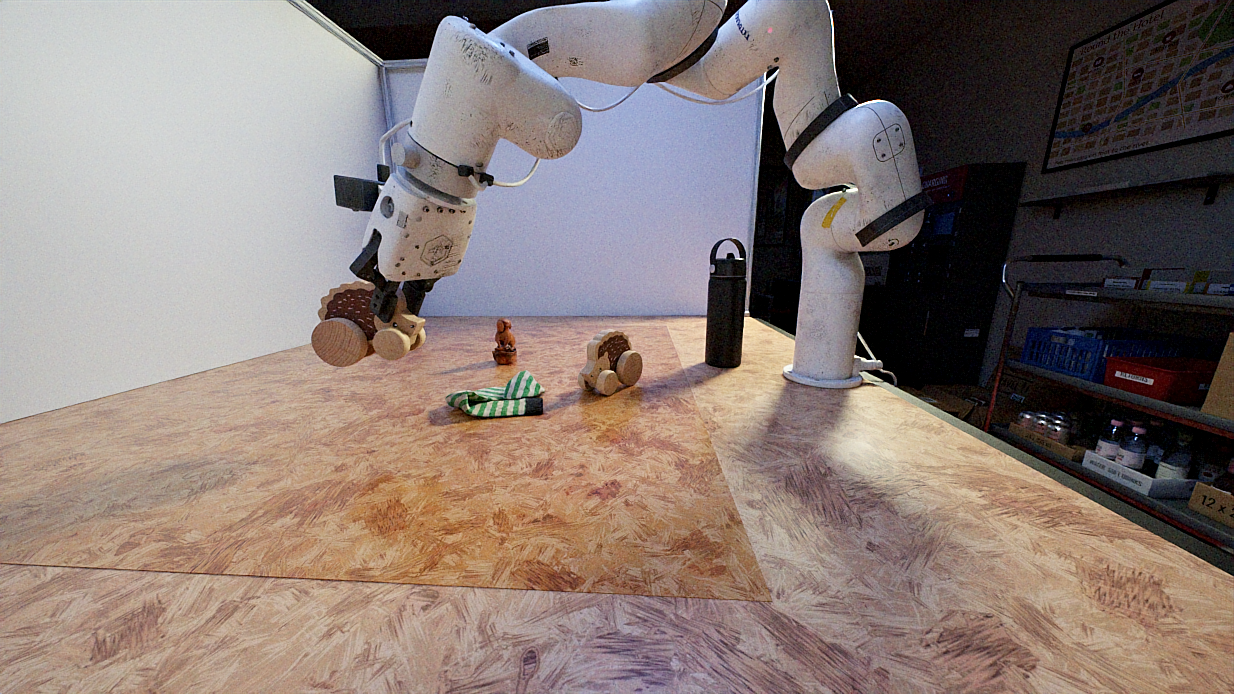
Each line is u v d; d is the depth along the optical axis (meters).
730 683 0.200
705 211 1.379
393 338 0.461
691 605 0.246
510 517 0.331
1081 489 0.365
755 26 0.486
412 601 0.251
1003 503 0.341
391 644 0.223
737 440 0.465
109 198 0.656
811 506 0.341
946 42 2.958
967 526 0.313
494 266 1.480
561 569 0.274
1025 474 0.385
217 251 0.823
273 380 0.727
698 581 0.263
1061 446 1.650
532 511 0.338
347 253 1.188
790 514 0.331
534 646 0.221
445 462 0.422
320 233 1.088
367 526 0.322
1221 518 1.239
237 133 0.863
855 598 0.249
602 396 0.618
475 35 0.312
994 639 0.221
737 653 0.215
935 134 3.065
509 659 0.214
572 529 0.315
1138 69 1.818
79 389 0.621
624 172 1.368
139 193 0.695
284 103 0.977
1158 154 1.752
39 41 0.579
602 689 0.198
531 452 0.442
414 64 1.316
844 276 0.614
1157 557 0.279
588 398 0.610
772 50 0.499
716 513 0.332
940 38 3.017
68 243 0.609
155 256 0.718
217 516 0.337
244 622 0.238
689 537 0.304
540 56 0.449
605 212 1.404
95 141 0.638
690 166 1.348
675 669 0.207
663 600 0.249
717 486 0.371
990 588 0.255
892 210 0.517
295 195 1.009
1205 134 1.603
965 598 0.248
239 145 0.867
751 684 0.200
